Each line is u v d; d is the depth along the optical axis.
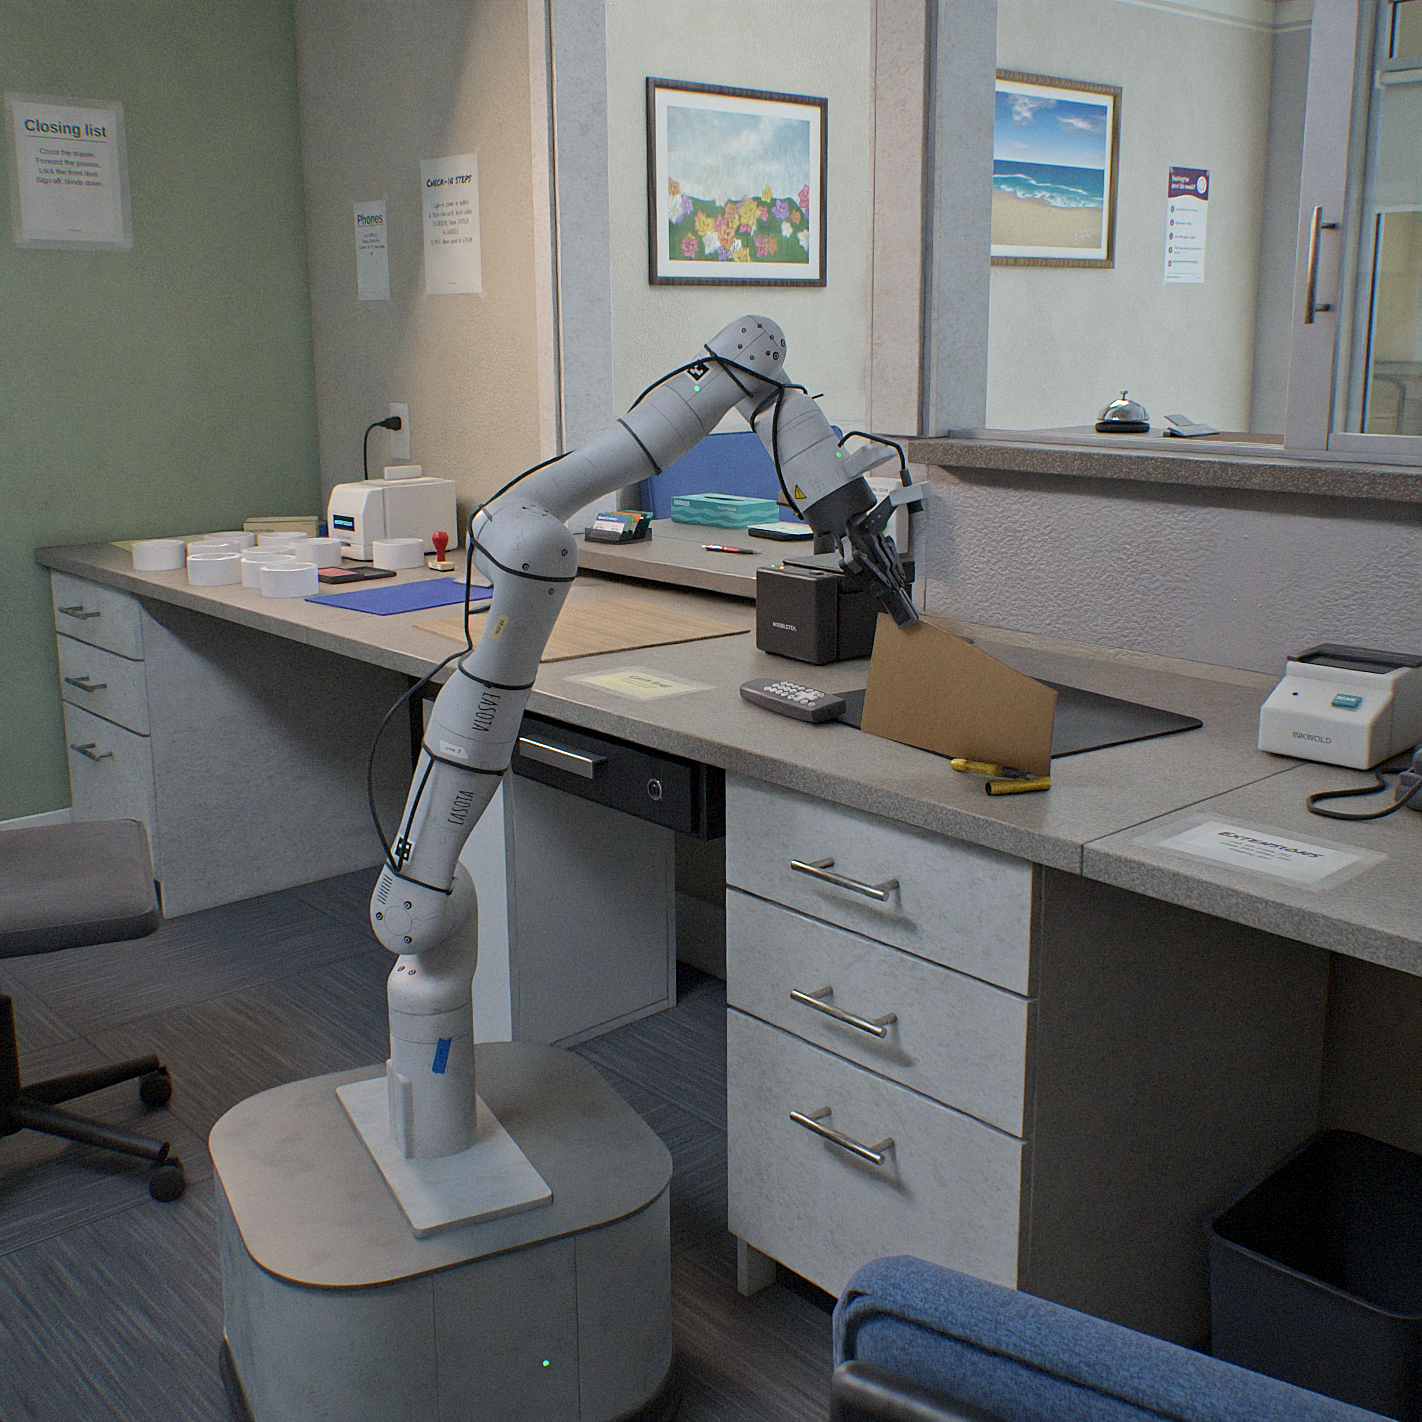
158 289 3.592
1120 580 2.233
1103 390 6.008
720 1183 2.295
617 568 2.926
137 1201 2.259
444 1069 1.752
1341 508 1.977
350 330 3.718
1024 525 2.344
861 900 1.741
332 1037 2.774
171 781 3.292
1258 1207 1.706
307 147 3.746
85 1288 2.056
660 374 4.585
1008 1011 1.605
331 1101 1.921
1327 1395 1.551
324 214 3.731
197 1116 2.500
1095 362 5.949
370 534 3.251
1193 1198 1.869
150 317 3.590
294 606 2.756
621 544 3.056
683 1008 2.880
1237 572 2.096
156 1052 2.722
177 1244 2.153
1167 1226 1.838
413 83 3.375
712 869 3.004
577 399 3.157
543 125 3.040
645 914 2.805
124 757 3.329
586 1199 1.703
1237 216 6.429
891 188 2.423
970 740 1.689
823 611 2.224
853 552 1.611
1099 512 2.243
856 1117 1.797
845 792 1.704
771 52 4.678
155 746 3.258
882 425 2.506
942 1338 0.535
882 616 1.673
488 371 3.321
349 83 3.566
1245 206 6.456
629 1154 1.794
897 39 2.373
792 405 1.639
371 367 3.671
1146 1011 1.735
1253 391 6.688
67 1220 2.212
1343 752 1.709
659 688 2.115
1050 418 5.820
